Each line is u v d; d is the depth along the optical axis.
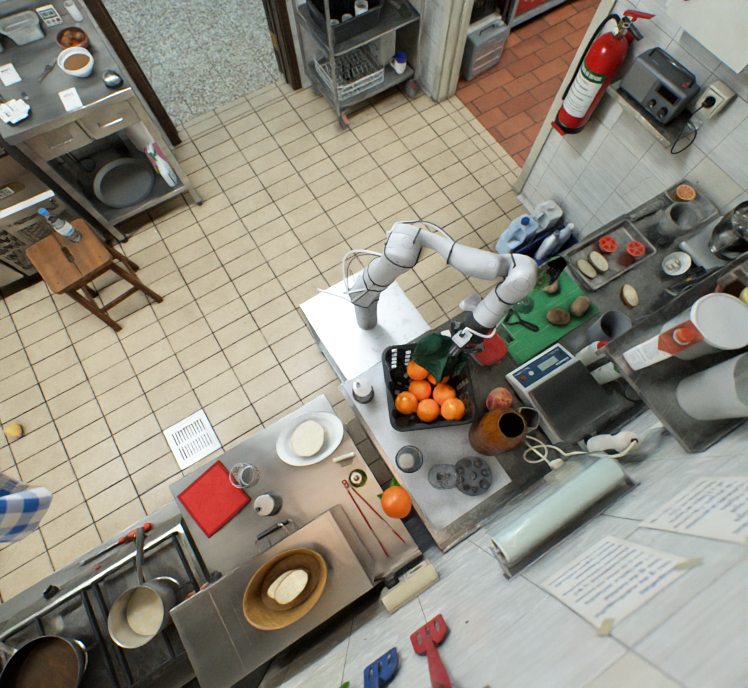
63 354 2.371
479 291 2.502
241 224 2.635
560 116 1.917
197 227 2.628
